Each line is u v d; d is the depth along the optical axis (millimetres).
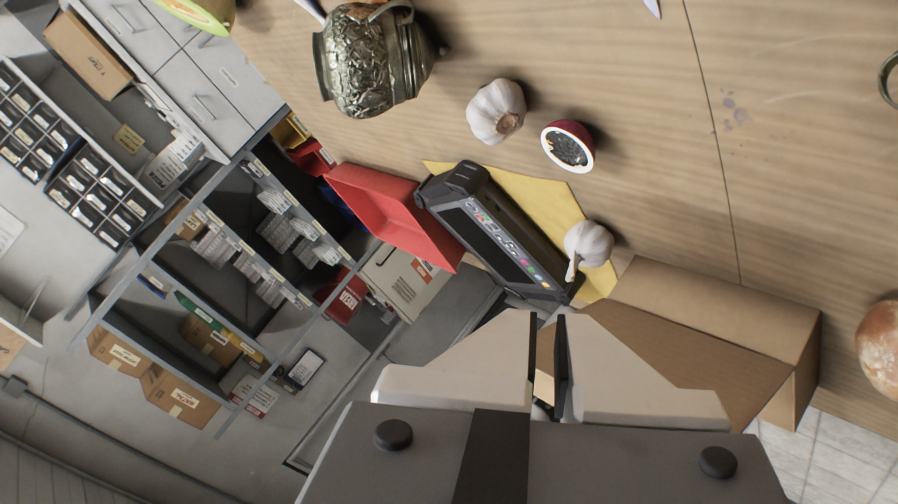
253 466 3193
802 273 394
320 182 2811
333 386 3437
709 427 87
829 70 247
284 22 660
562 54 391
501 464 70
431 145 689
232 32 815
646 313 505
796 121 290
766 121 307
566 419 114
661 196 452
